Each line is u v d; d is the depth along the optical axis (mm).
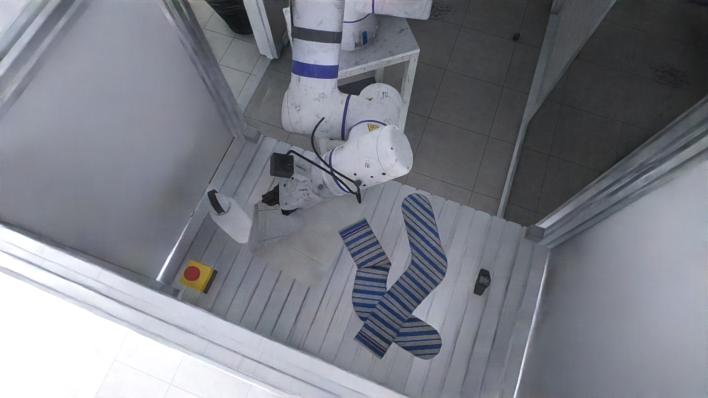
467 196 2077
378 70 1961
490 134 2194
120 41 767
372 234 1211
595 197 921
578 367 816
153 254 1119
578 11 2000
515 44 2390
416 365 1093
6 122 616
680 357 564
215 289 1165
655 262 694
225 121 1239
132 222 986
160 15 841
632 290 730
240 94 2294
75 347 1853
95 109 767
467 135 2193
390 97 895
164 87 929
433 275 1169
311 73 837
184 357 1835
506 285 1172
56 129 702
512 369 1087
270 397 1777
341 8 809
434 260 1183
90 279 463
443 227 1219
